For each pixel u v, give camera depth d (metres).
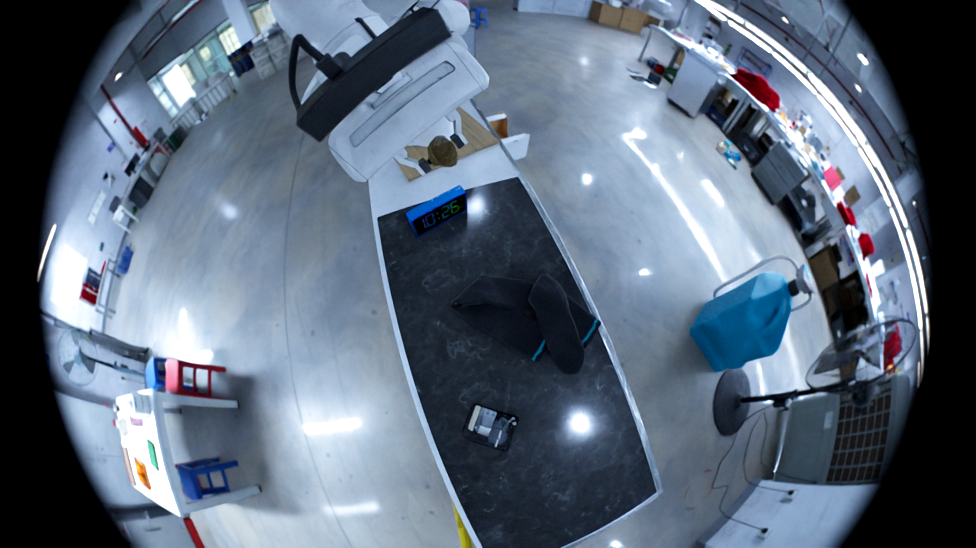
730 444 0.984
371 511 0.912
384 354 1.300
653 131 2.248
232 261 1.510
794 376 1.096
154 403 0.377
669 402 1.176
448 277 0.520
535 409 0.419
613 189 1.812
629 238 1.629
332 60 0.109
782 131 1.509
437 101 0.240
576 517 0.322
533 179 1.815
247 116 2.658
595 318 0.481
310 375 1.219
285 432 1.051
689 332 1.351
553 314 0.464
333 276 1.478
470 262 0.534
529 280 0.520
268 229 1.634
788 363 1.162
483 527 0.318
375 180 0.631
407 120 0.244
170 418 0.822
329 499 0.908
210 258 1.519
